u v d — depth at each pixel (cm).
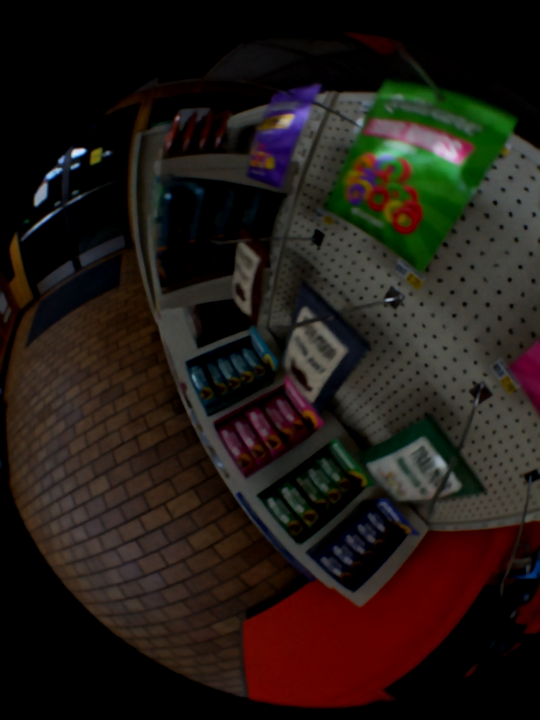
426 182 9.0
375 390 46.2
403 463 22.8
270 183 20.5
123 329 107.5
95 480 52.7
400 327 35.0
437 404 35.0
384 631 19.8
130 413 84.3
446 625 12.2
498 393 25.0
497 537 27.4
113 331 102.8
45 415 43.4
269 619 38.8
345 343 24.2
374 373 44.4
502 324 21.3
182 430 93.6
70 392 65.3
